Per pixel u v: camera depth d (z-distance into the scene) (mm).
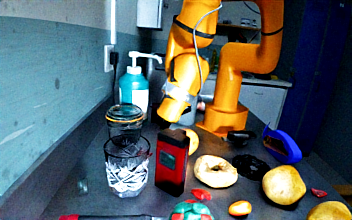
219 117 581
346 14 1600
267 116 1830
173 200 334
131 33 965
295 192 314
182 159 312
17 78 229
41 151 294
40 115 288
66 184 341
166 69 459
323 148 2164
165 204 324
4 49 199
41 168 274
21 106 242
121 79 540
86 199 315
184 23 379
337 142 1954
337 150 1941
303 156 2202
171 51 450
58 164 326
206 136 584
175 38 430
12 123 226
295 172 338
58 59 327
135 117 449
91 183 353
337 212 243
